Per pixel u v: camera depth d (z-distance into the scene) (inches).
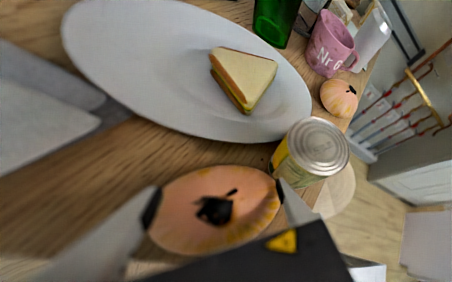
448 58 25.30
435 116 33.95
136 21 5.47
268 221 5.80
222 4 8.39
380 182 48.89
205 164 6.03
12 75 3.70
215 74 6.64
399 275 50.00
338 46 10.40
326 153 6.41
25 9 4.28
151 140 5.23
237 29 8.04
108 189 4.40
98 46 4.69
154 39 5.73
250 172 5.59
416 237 53.44
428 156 36.74
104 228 2.77
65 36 4.30
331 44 10.27
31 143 3.57
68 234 3.84
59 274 2.14
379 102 36.47
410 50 26.28
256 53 8.57
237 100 6.93
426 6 21.69
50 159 3.94
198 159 5.93
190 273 2.27
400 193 54.70
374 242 46.07
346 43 12.24
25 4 4.30
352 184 25.17
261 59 7.48
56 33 4.52
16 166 3.48
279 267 2.77
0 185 3.47
